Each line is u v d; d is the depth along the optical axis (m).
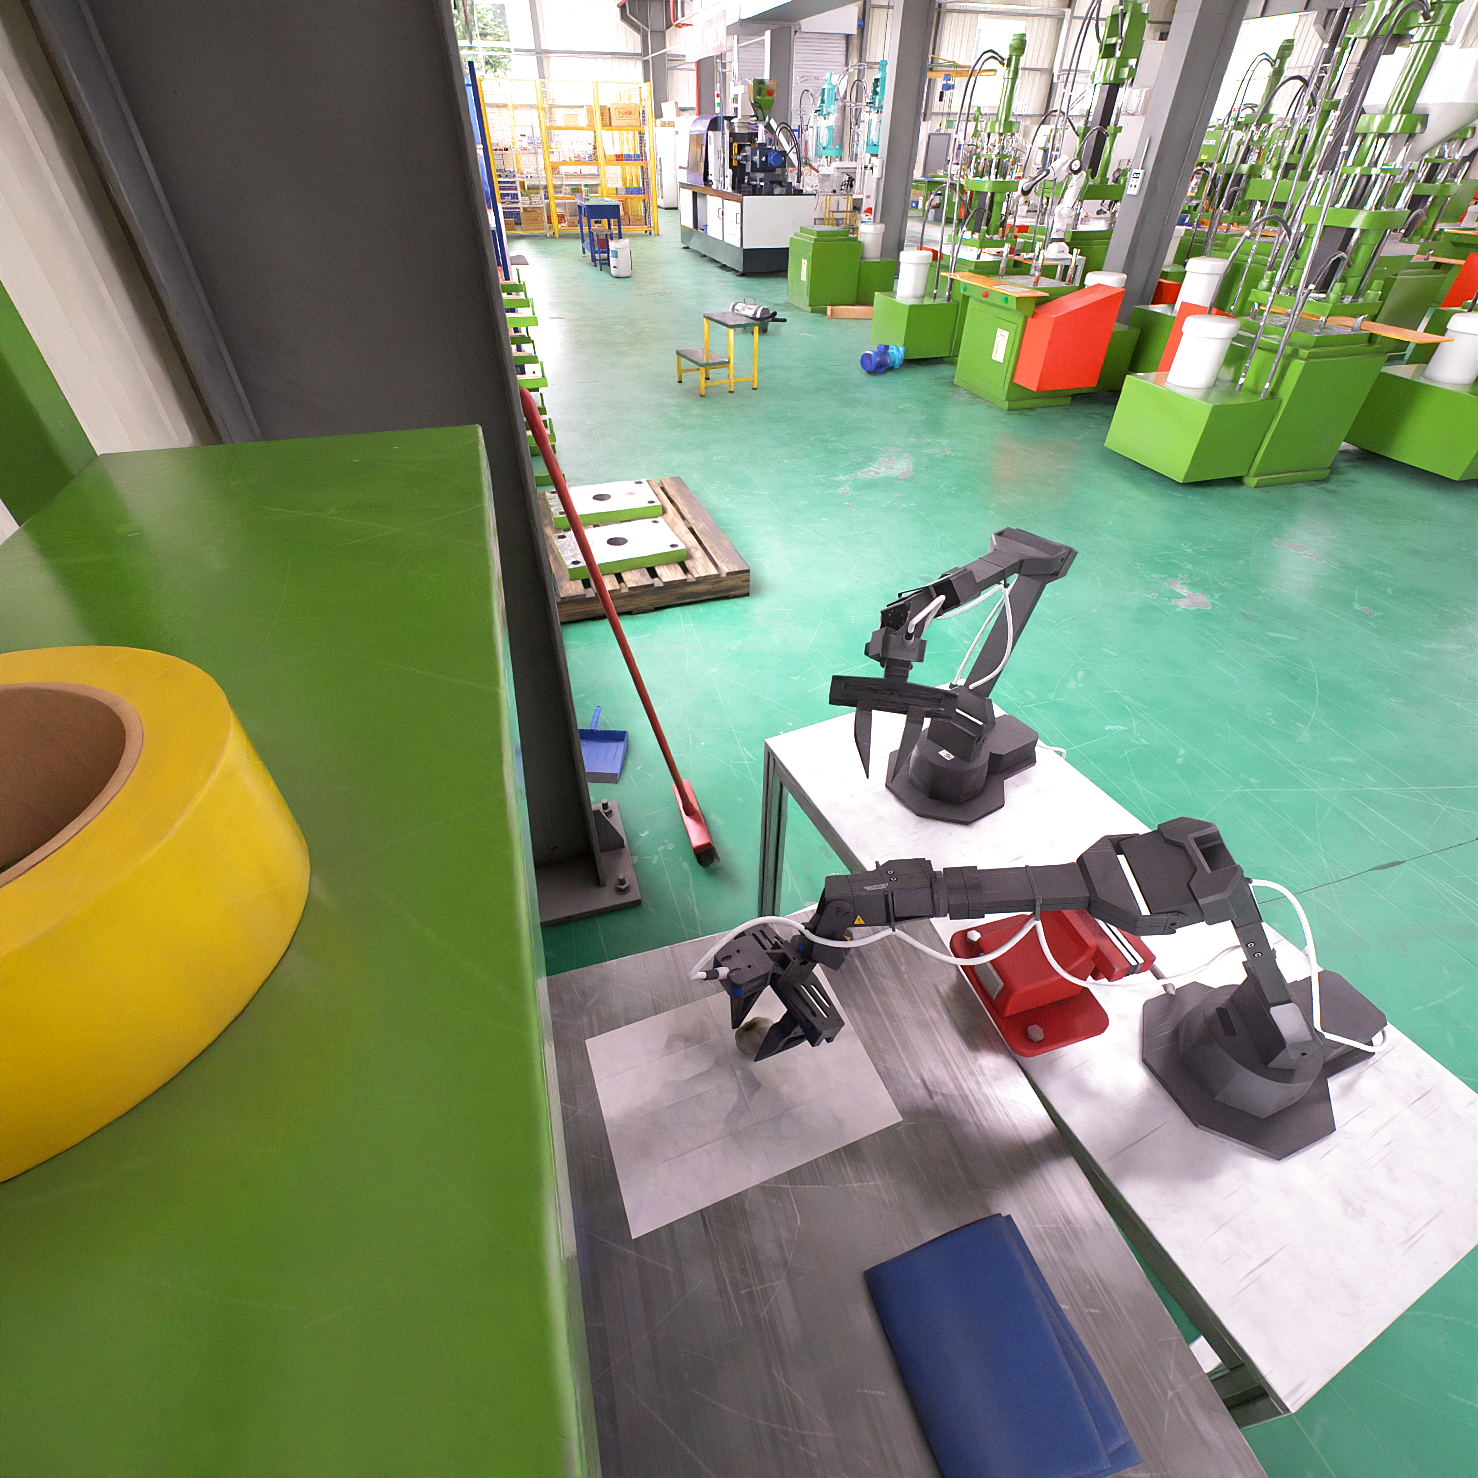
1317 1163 0.812
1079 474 4.551
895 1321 0.624
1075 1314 0.641
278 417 1.203
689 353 5.913
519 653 1.608
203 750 0.152
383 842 0.196
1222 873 0.637
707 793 2.314
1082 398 5.891
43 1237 0.125
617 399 5.754
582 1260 0.669
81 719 0.173
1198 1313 0.731
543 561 1.363
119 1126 0.139
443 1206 0.129
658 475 4.475
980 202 6.327
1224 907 0.634
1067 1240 0.684
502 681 0.254
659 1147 0.744
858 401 5.768
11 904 0.121
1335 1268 0.736
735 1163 0.733
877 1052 0.823
